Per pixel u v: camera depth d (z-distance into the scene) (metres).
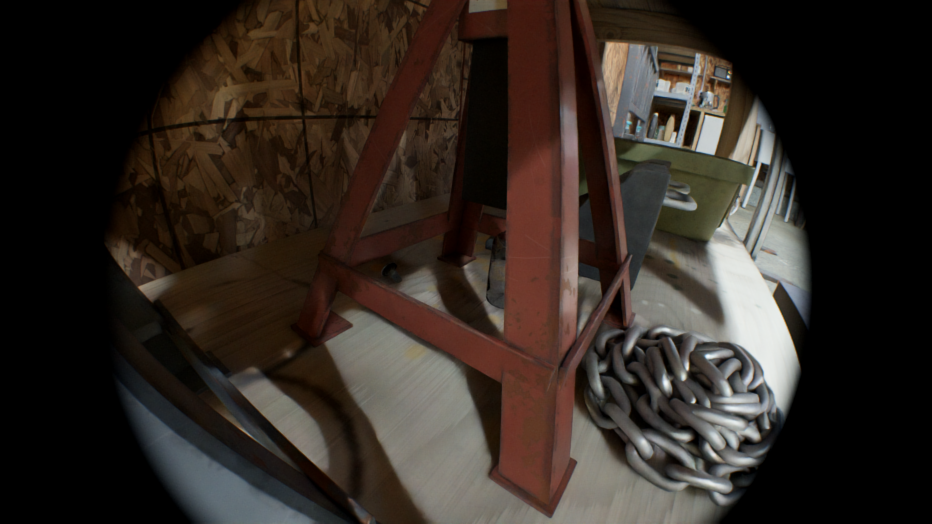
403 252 0.418
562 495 0.154
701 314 0.325
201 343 0.234
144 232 0.303
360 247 0.262
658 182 0.302
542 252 0.141
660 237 0.562
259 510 0.055
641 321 0.306
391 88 0.185
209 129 0.327
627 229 0.337
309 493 0.071
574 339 0.159
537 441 0.148
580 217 0.360
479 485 0.158
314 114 0.432
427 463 0.168
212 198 0.358
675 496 0.151
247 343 0.240
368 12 0.435
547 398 0.144
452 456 0.172
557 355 0.140
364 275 0.204
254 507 0.054
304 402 0.196
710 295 0.368
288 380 0.211
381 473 0.160
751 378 0.159
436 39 0.164
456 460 0.170
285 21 0.346
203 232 0.362
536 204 0.141
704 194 0.523
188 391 0.063
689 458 0.146
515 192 0.146
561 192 0.135
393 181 0.612
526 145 0.142
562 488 0.154
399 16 0.483
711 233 0.555
